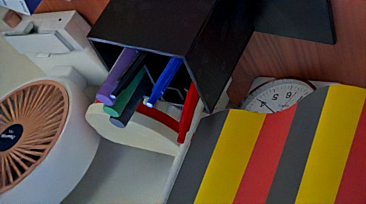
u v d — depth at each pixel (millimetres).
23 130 747
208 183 513
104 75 780
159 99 590
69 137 700
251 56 666
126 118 573
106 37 542
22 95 798
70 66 793
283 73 667
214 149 527
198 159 529
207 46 536
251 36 637
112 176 781
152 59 553
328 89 510
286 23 584
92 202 768
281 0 560
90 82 814
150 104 492
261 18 594
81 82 803
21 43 789
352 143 492
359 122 501
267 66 669
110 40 539
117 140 712
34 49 787
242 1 574
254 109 660
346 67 612
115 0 565
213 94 564
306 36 587
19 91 809
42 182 686
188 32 520
